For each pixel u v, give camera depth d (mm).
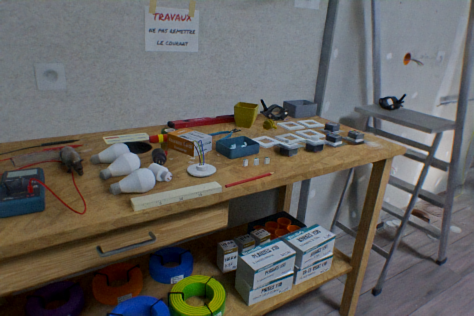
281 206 1877
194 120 1378
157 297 1291
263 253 1299
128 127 1302
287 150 1128
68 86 1141
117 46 1181
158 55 1269
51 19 1051
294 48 1604
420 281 1881
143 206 773
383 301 1727
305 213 1985
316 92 1766
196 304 1271
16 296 1254
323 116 1774
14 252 645
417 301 1742
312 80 1739
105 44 1158
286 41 1565
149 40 1231
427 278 1908
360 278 1527
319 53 1701
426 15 1949
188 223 885
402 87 2069
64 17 1068
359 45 1735
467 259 2090
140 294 1299
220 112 1505
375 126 1925
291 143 1145
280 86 1639
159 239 853
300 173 1015
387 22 1789
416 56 2035
